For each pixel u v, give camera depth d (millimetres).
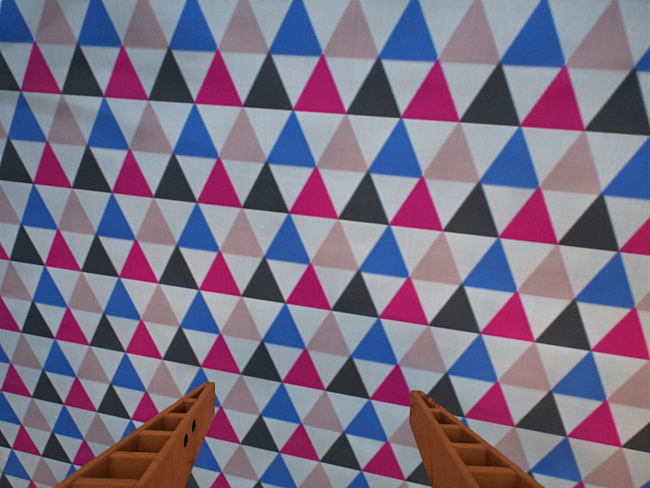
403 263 239
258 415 290
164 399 303
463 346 245
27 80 256
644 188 204
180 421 150
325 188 236
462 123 213
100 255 280
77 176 267
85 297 293
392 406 266
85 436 330
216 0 221
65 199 274
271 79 226
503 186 217
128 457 123
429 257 235
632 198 206
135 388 306
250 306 267
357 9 208
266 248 254
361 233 239
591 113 200
